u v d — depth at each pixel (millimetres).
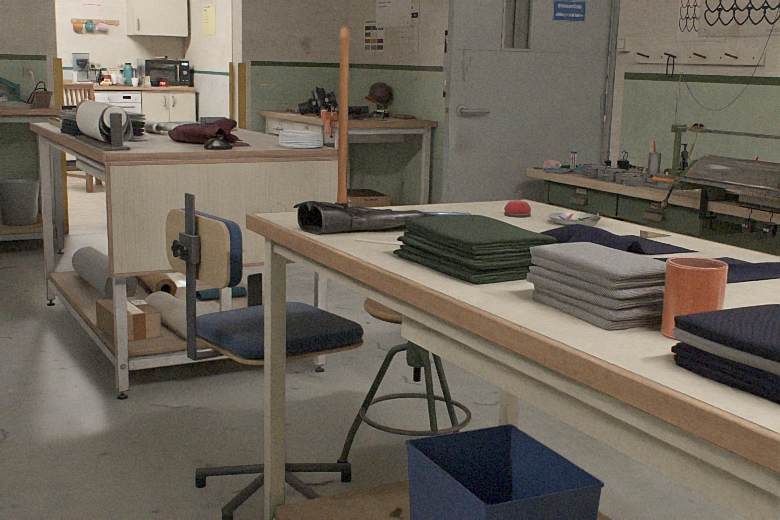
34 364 3931
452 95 4521
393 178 7013
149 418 3380
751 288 1623
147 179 3388
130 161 3356
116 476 2908
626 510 2777
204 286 4608
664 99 4604
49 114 5874
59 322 4553
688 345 1171
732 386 1112
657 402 1106
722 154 4318
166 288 4416
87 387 3677
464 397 3680
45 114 5863
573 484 2111
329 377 3869
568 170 4424
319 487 2871
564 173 4416
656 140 4669
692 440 1120
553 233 1967
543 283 1464
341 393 3687
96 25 10730
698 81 4411
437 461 2260
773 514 1101
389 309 2806
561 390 1328
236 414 3440
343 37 2180
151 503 2739
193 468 2979
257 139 4091
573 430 3376
